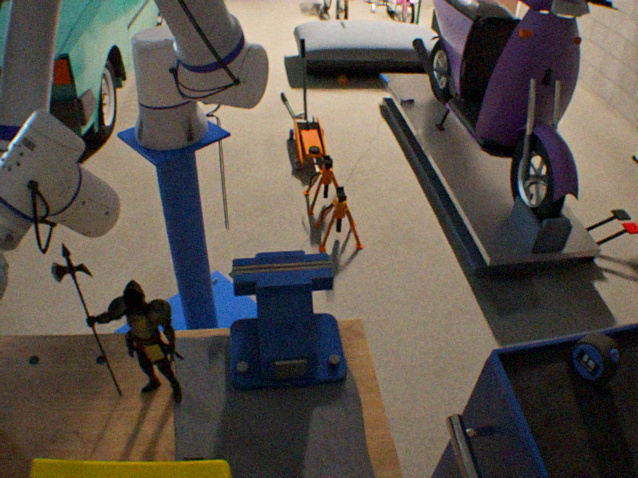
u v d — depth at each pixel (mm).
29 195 632
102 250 2221
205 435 648
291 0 5846
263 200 2572
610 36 3765
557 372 654
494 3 2334
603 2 1820
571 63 1938
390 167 2874
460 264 2263
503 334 1948
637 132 3571
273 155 2918
